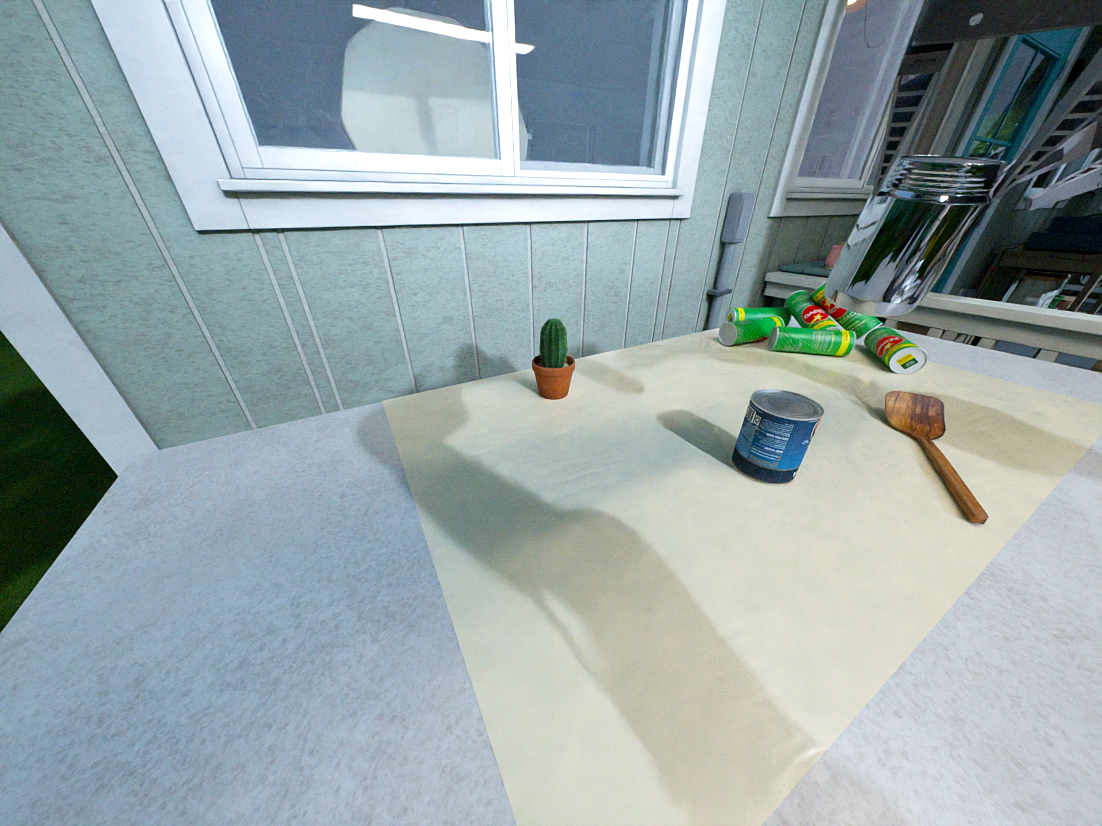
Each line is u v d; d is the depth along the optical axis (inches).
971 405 28.10
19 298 25.25
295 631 13.41
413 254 36.45
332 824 9.21
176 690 11.79
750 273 63.43
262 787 9.81
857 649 12.73
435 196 34.68
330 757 10.33
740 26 42.53
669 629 13.37
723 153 49.36
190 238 28.37
